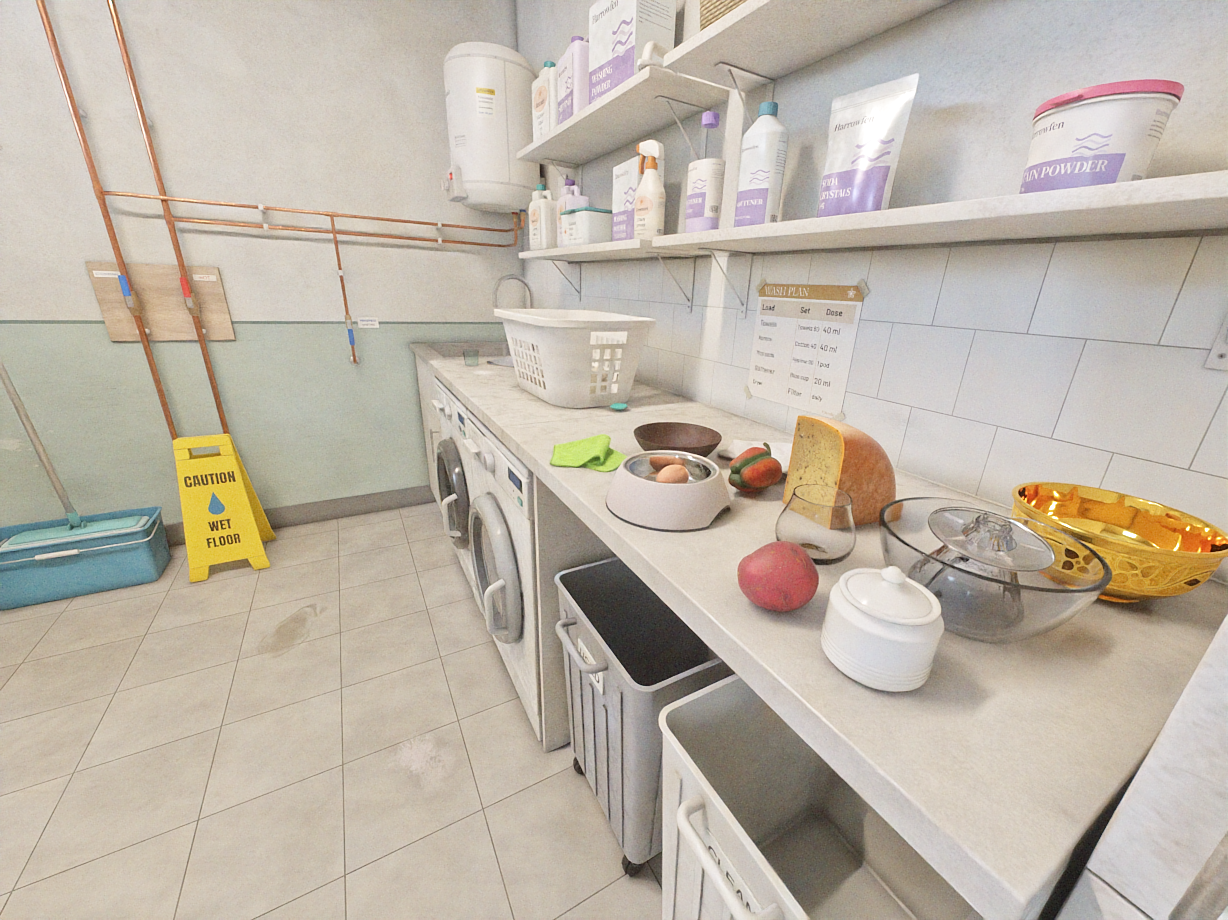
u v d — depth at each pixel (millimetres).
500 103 1969
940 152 829
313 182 2128
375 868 1079
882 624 407
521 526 1189
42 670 1562
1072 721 400
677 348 1556
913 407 925
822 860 1058
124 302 1944
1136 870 288
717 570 594
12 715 1403
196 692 1506
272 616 1853
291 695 1510
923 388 904
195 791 1221
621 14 1281
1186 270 605
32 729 1364
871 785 359
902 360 931
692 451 896
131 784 1231
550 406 1353
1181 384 622
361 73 2092
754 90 1151
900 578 420
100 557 1901
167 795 1209
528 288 2426
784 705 429
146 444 2127
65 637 1703
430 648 1727
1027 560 468
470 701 1517
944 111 815
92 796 1199
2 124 1669
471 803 1222
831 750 389
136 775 1253
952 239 790
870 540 684
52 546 1816
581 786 1275
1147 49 611
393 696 1523
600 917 1012
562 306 2305
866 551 654
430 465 2663
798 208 1092
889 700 413
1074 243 692
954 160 812
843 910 974
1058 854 303
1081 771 357
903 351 927
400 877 1065
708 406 1435
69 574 1873
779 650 465
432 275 2476
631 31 1261
